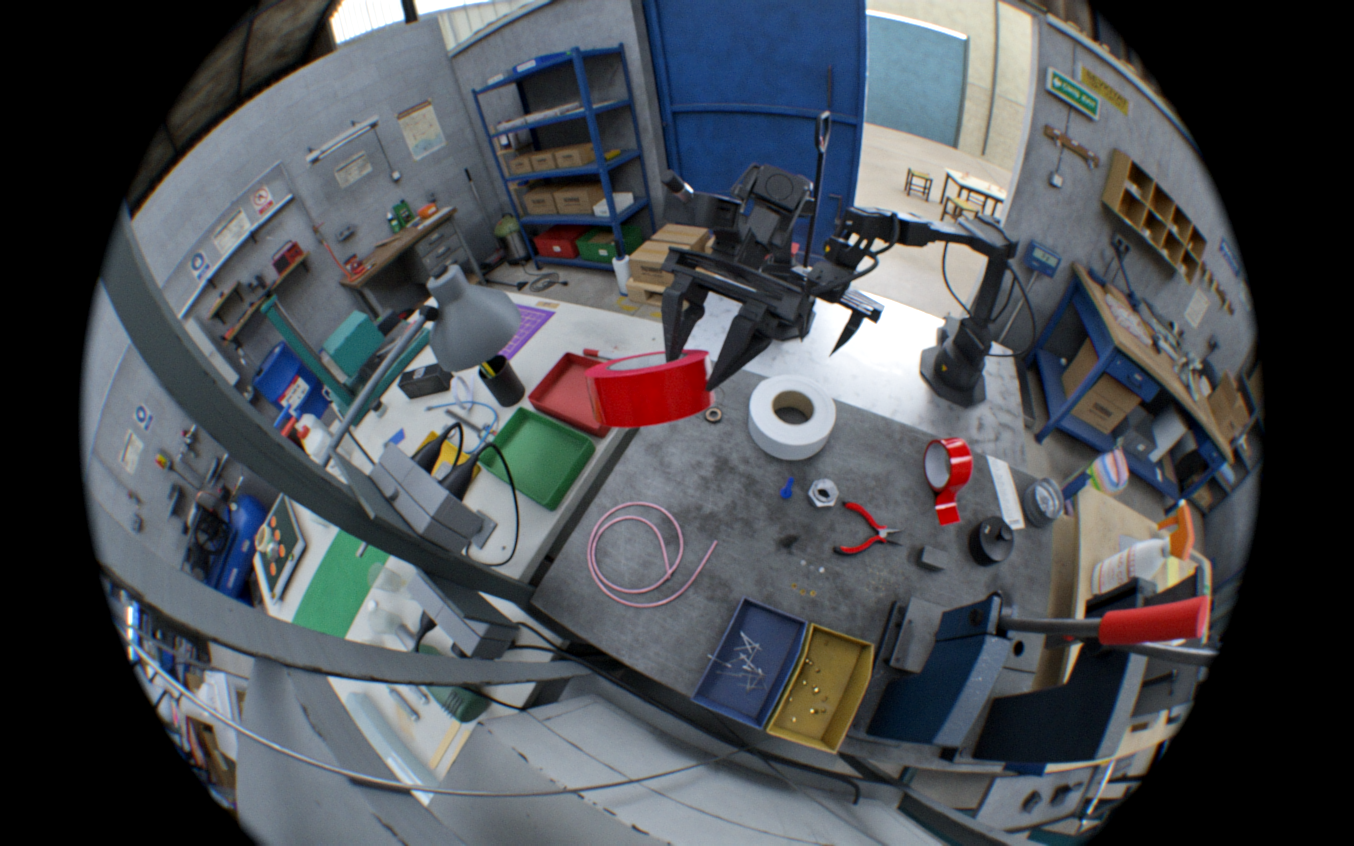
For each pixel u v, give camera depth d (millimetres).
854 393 761
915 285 2204
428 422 790
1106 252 794
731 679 427
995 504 497
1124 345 653
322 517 201
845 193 1805
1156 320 594
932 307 2049
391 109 1498
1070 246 976
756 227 300
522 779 167
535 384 808
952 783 590
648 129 1853
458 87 1864
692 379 320
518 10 1169
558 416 716
